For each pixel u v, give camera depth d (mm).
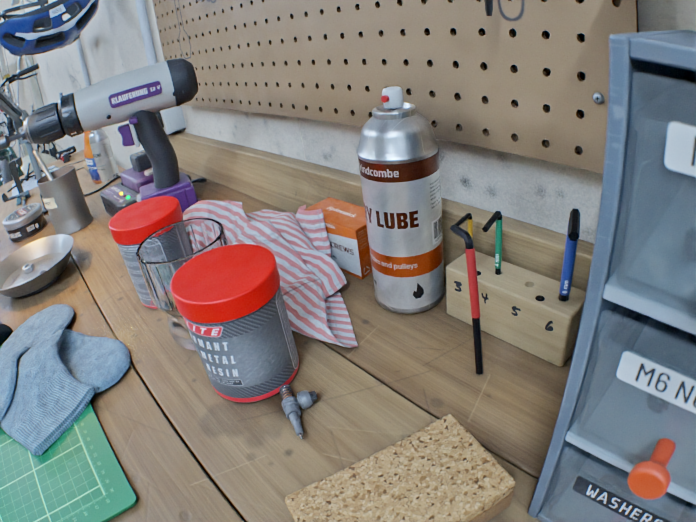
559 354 309
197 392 340
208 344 297
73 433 301
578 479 175
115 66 1078
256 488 260
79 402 320
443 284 403
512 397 299
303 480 263
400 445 246
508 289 327
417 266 369
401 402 310
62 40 846
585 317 146
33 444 279
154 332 414
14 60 4204
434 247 369
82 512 238
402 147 321
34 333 413
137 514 244
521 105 300
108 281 513
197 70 651
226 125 711
